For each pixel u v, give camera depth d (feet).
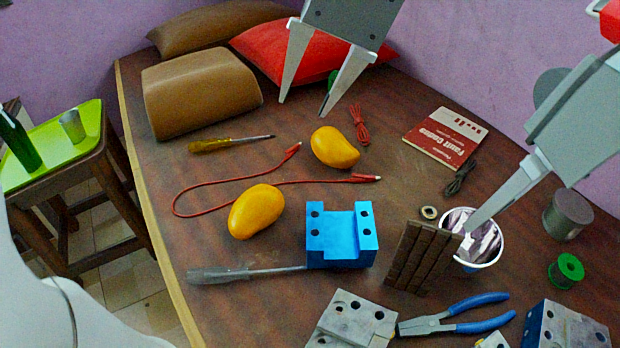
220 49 2.983
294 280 1.488
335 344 1.089
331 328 1.108
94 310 0.684
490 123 2.412
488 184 1.881
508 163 2.022
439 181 1.924
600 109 0.476
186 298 1.421
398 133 2.303
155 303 3.079
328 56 2.643
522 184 0.649
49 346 0.385
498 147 2.158
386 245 1.607
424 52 2.746
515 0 1.674
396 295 1.396
